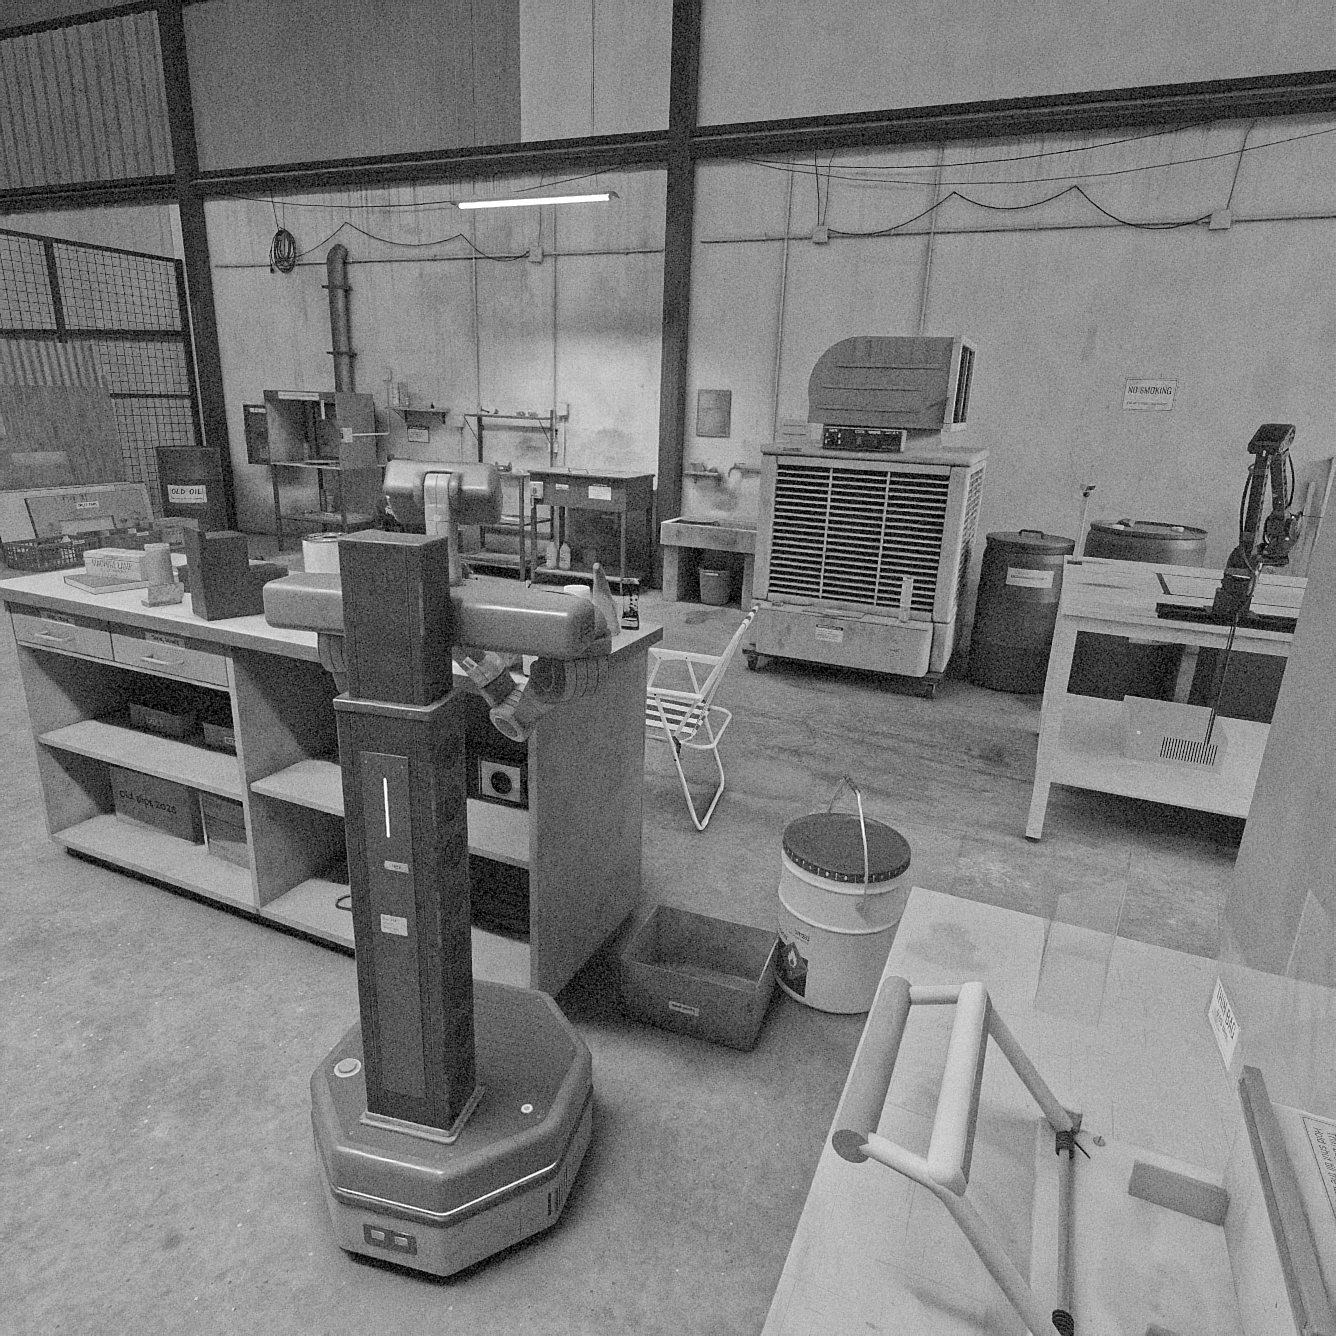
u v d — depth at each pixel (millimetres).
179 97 7804
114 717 2845
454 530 1424
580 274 6818
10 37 8593
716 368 6563
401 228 7367
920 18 5473
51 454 7528
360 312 7750
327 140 7423
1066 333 5577
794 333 6267
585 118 6495
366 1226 1498
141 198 8374
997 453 5918
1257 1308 589
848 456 4558
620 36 6244
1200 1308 624
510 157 6665
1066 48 5209
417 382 7689
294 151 7596
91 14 8032
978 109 5367
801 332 6245
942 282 5795
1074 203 5386
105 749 2599
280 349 8225
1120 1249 666
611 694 2183
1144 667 4532
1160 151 5149
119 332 8910
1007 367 5763
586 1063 1698
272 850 2430
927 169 5665
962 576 5062
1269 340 5162
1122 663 4558
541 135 6665
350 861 1384
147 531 7867
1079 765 3232
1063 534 5877
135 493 8039
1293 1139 666
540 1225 1572
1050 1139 764
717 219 6287
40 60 8520
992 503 6010
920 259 5814
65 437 7626
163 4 7605
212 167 7991
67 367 7603
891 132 5608
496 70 6678
